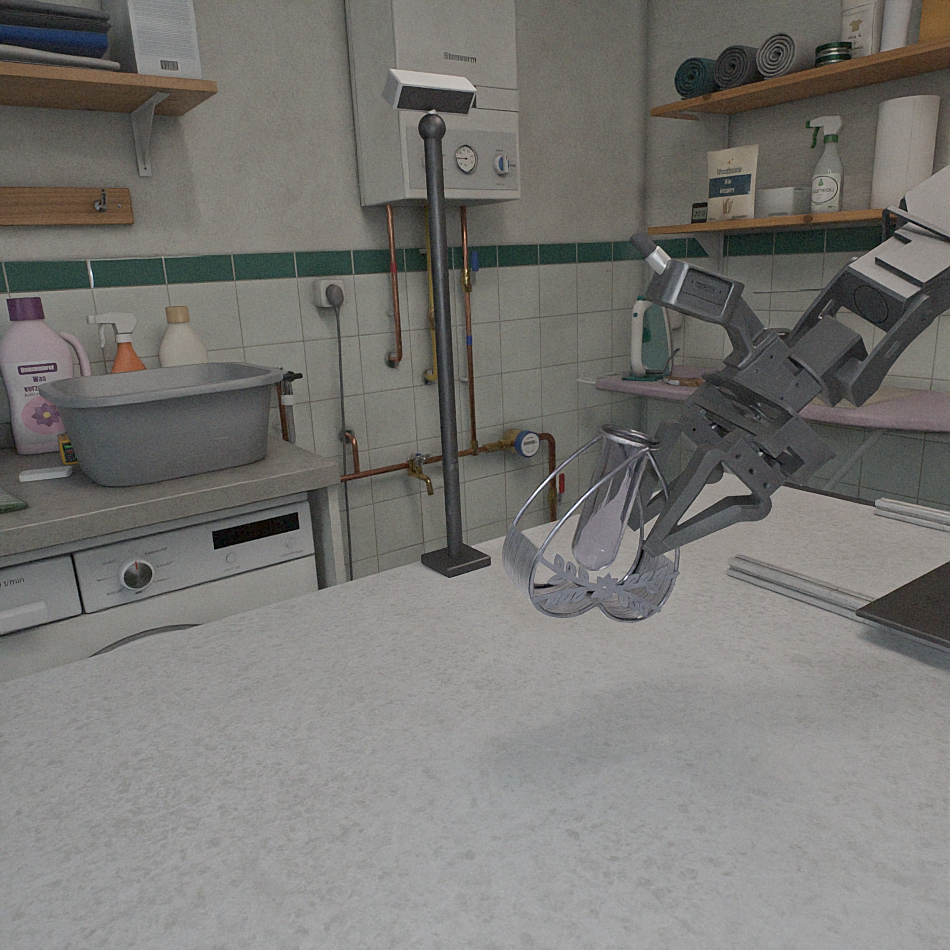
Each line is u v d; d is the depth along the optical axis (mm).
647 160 2397
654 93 2326
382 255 1941
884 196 1710
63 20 1270
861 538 915
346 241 1887
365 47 1723
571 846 457
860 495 2030
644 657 668
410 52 1645
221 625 766
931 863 432
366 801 504
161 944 403
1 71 1222
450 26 1687
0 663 1111
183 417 1215
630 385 2084
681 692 612
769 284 2128
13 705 637
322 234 1848
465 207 1994
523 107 2106
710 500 1080
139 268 1623
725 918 403
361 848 463
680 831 465
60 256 1542
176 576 1231
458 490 863
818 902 410
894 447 1932
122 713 619
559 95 2167
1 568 1096
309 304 1856
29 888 444
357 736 574
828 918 400
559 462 2439
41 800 519
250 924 413
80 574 1147
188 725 598
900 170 1677
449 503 863
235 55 1656
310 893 431
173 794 519
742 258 2181
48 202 1491
